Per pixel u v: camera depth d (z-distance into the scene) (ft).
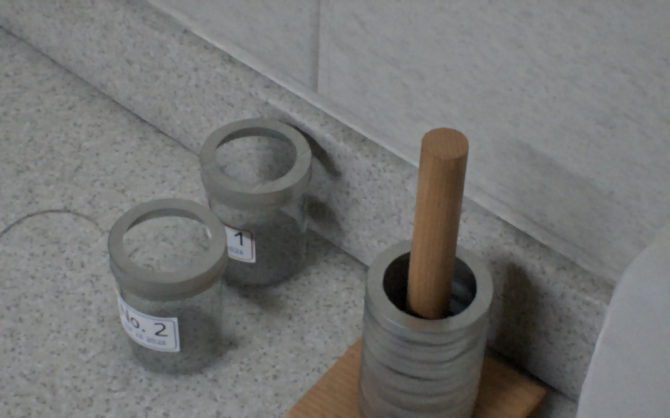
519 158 2.777
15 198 3.392
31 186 3.421
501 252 2.890
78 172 3.458
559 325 2.892
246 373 3.041
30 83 3.684
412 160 3.030
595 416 2.578
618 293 2.403
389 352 2.657
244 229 3.047
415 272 2.597
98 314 3.147
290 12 3.026
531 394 2.940
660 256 2.408
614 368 2.490
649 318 2.382
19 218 3.346
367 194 3.100
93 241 3.300
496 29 2.624
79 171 3.461
